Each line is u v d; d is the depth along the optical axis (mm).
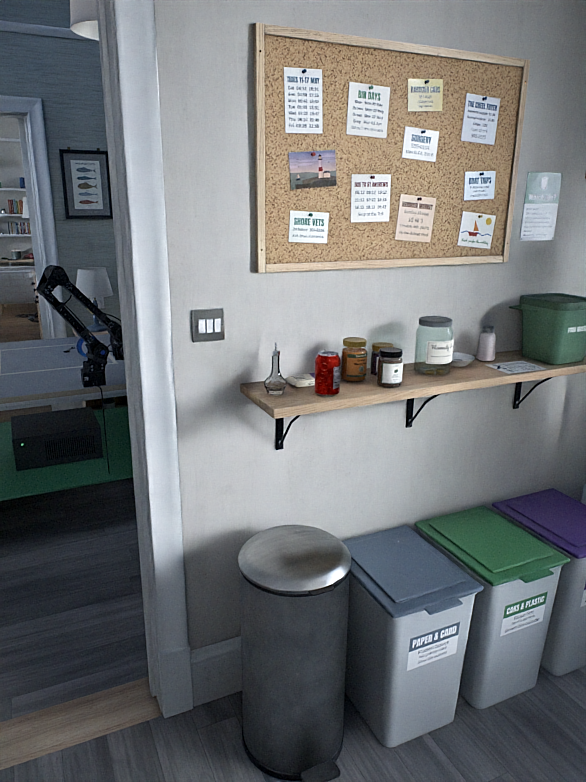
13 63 3506
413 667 1644
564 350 1838
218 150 1448
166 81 1359
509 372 1757
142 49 1304
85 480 2860
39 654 2069
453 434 2028
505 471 2186
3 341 6772
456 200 1760
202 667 1830
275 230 1552
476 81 1679
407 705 1685
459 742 1738
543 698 1895
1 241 9854
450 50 1612
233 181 1484
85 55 3647
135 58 1308
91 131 3773
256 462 1734
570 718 1821
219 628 1841
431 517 2092
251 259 1559
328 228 1613
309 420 1770
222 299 1555
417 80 1602
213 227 1494
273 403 1475
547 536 1912
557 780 1624
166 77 1356
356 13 1497
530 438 2194
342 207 1613
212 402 1624
